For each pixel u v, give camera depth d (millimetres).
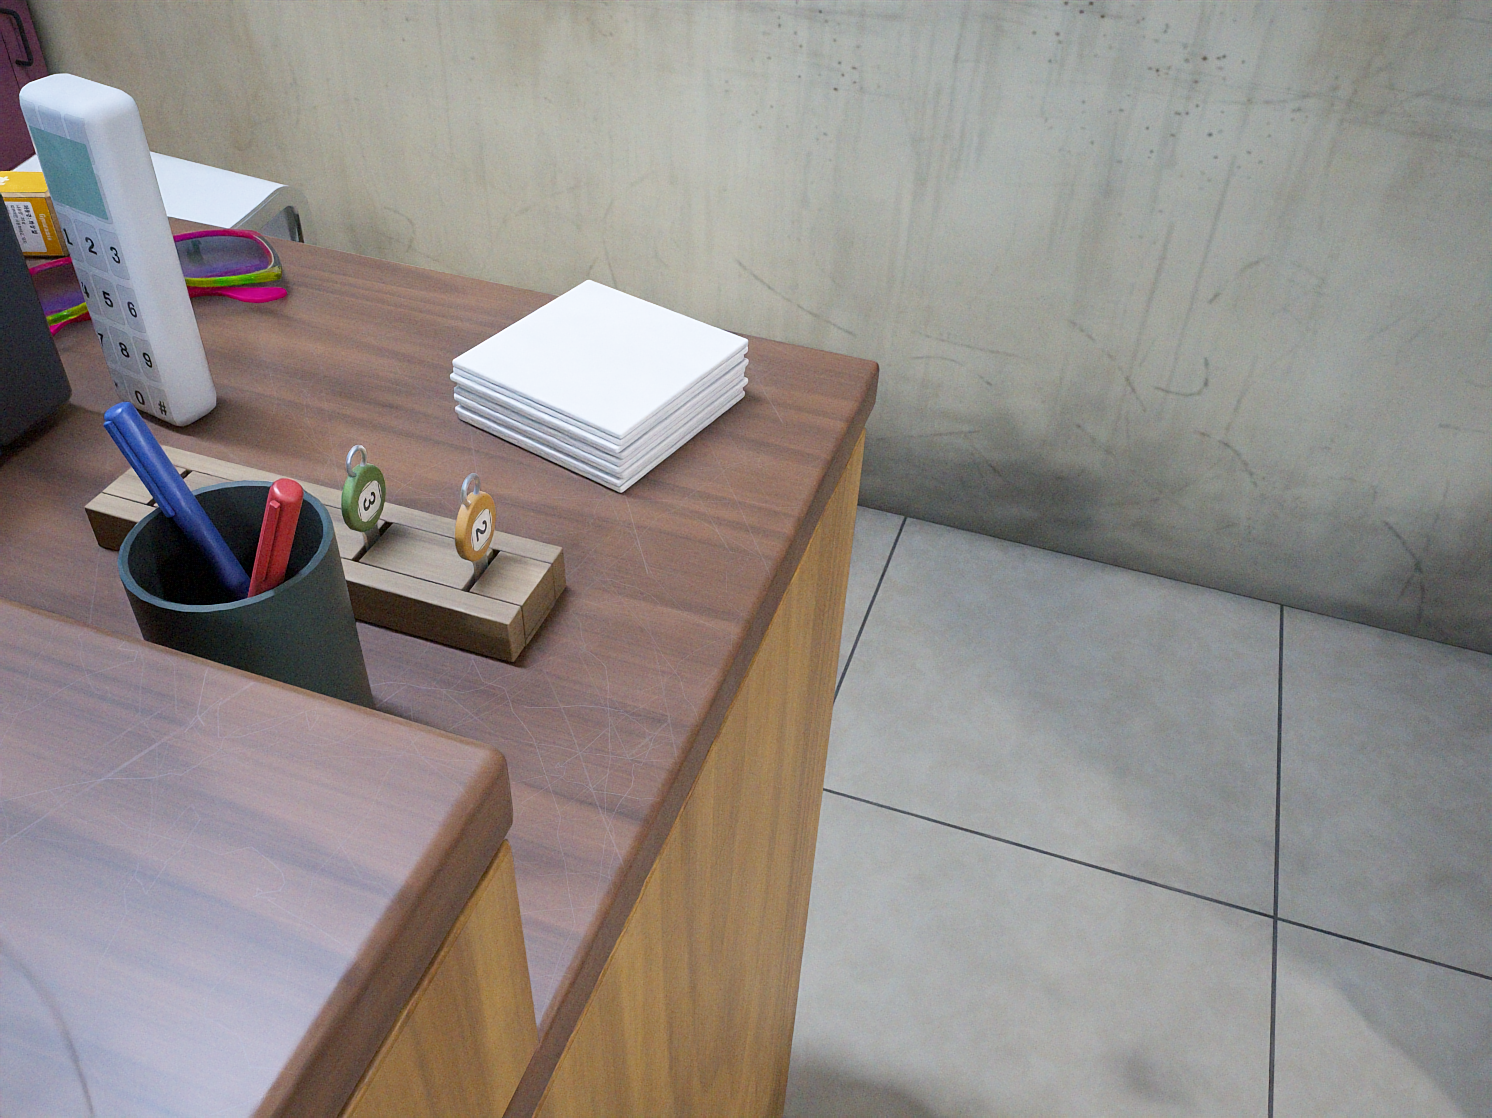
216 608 375
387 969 258
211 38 1934
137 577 400
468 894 291
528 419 591
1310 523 1835
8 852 266
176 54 1974
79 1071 230
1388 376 1663
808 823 855
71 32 2013
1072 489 1933
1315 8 1427
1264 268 1629
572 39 1745
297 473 584
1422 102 1450
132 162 526
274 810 277
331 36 1864
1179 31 1489
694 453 608
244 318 689
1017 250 1725
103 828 272
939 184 1703
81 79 523
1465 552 1782
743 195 1808
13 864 264
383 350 669
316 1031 239
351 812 278
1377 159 1504
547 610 516
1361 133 1492
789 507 579
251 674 310
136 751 288
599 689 487
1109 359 1780
